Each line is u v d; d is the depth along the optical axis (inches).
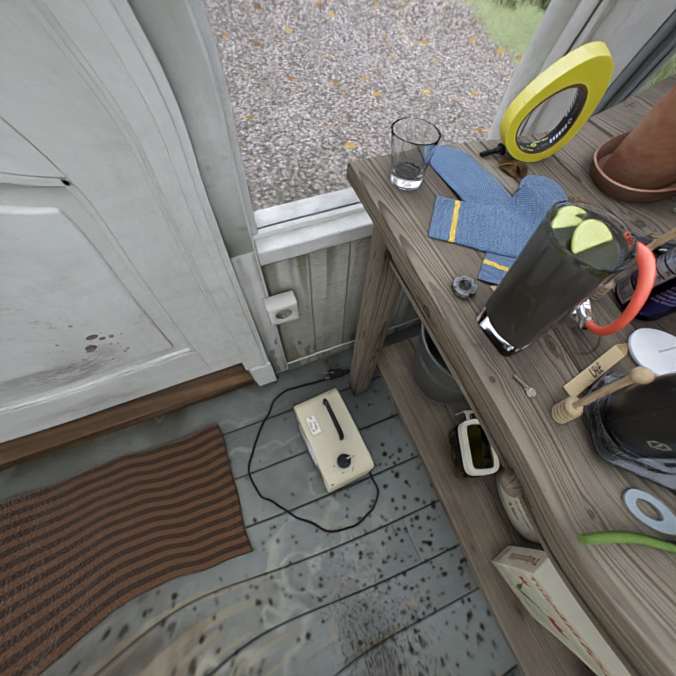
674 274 12.78
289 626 34.10
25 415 35.72
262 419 44.17
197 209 19.99
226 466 41.04
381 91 80.87
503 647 34.57
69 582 35.26
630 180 18.00
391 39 94.50
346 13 98.78
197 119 16.04
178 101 15.05
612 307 14.99
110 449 41.16
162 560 35.92
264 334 36.85
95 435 40.90
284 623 34.18
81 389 35.60
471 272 15.31
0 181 17.87
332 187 63.31
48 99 15.87
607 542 10.04
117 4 12.66
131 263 24.77
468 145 19.65
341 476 34.03
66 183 18.22
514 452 12.21
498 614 28.57
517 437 12.14
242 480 40.83
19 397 33.04
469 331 13.97
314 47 90.30
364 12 99.55
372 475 41.86
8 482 39.30
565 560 10.93
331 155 67.49
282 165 65.49
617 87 25.82
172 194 18.58
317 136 70.25
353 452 34.93
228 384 43.94
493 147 19.80
